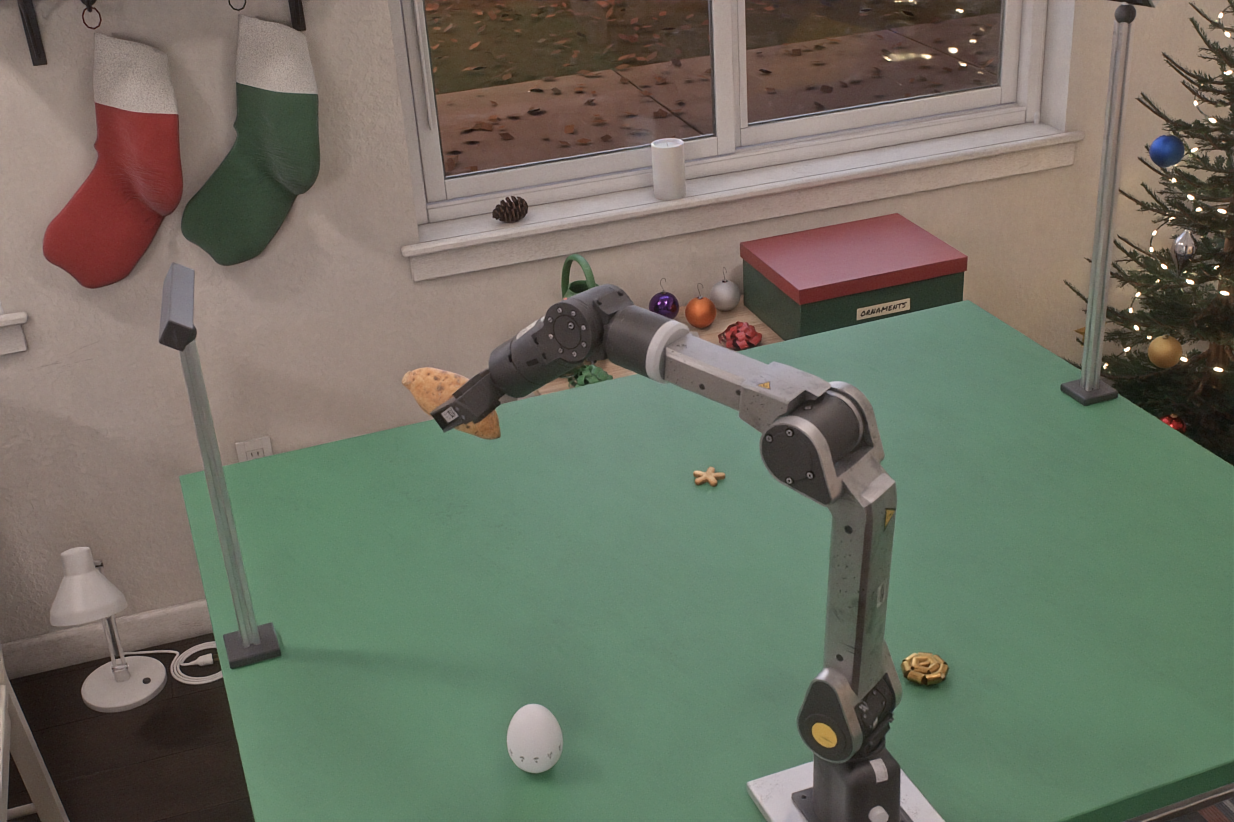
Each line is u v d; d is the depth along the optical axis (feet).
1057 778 4.802
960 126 11.004
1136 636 5.443
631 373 9.535
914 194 10.744
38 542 9.754
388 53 9.111
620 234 10.096
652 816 4.764
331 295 9.665
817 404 4.092
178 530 10.036
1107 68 10.806
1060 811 4.668
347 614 5.895
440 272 9.798
